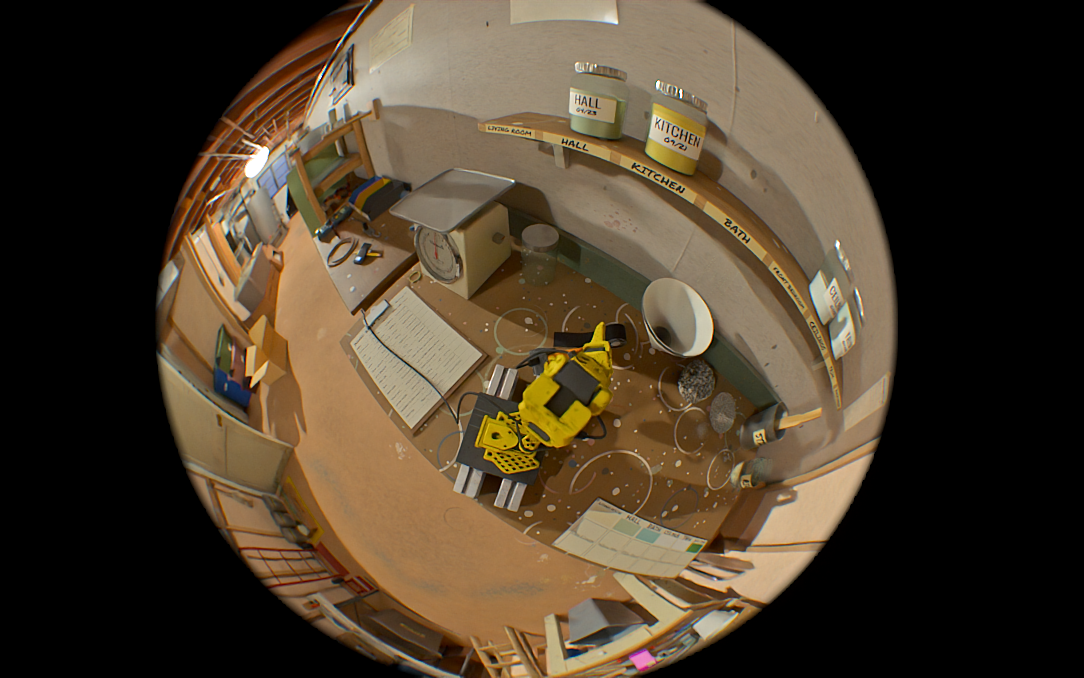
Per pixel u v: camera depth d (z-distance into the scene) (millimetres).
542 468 404
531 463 356
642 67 134
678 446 404
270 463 636
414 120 506
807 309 125
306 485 823
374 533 783
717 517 277
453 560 774
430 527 888
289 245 2211
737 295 340
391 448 1112
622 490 371
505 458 359
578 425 170
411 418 441
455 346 518
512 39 161
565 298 579
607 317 554
